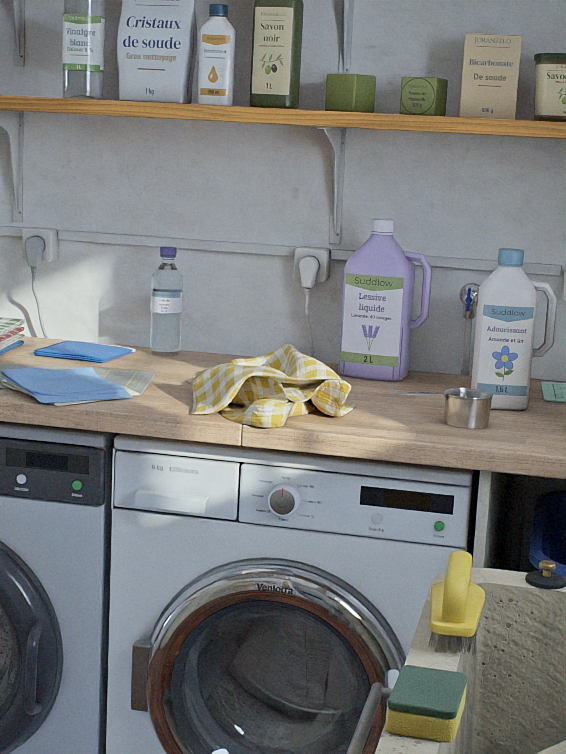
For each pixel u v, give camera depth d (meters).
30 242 2.703
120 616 2.240
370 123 2.344
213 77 2.458
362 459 2.114
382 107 2.563
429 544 2.102
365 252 2.459
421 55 2.530
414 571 2.111
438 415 2.210
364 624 2.102
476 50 2.366
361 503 2.106
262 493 2.140
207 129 2.647
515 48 2.355
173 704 2.205
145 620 2.231
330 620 2.111
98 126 2.696
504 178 2.537
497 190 2.544
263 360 2.379
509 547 2.597
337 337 2.665
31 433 2.213
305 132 2.605
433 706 1.218
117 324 2.764
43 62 2.697
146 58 2.508
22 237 2.729
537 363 2.586
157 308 2.611
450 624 1.412
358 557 2.128
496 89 2.373
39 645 2.235
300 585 2.112
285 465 2.126
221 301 2.705
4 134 2.743
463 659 1.487
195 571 2.195
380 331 2.464
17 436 2.220
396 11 2.525
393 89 2.553
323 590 2.109
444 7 2.504
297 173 2.623
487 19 2.491
